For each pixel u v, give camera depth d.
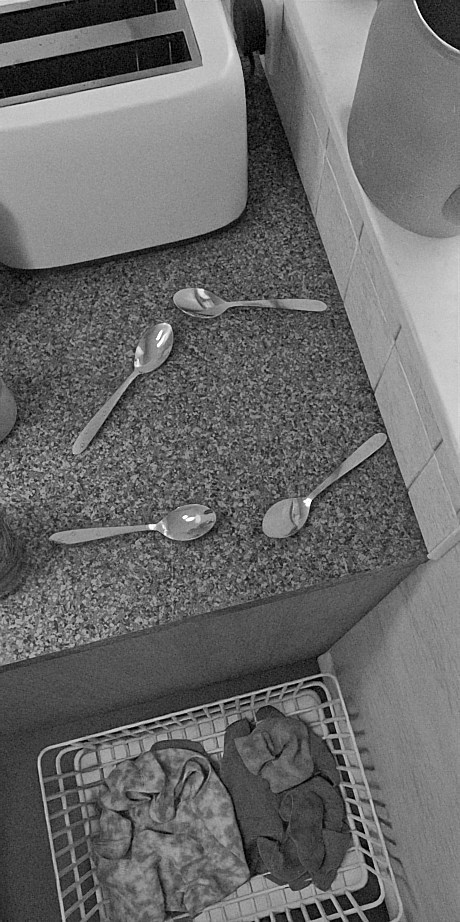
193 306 0.766
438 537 0.653
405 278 0.547
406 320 0.541
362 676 1.190
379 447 0.721
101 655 0.772
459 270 0.549
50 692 0.958
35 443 0.728
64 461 0.722
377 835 1.364
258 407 0.739
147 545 0.696
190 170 0.693
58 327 0.767
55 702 1.086
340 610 0.929
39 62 0.634
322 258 0.792
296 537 0.698
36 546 0.696
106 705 1.357
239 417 0.735
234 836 1.391
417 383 0.615
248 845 1.412
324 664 1.473
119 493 0.712
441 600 0.712
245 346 0.760
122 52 0.645
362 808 1.331
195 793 1.415
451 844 0.890
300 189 0.819
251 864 1.415
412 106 0.474
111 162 0.659
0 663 0.663
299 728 1.461
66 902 1.414
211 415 0.736
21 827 1.454
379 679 1.070
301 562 0.690
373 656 1.073
